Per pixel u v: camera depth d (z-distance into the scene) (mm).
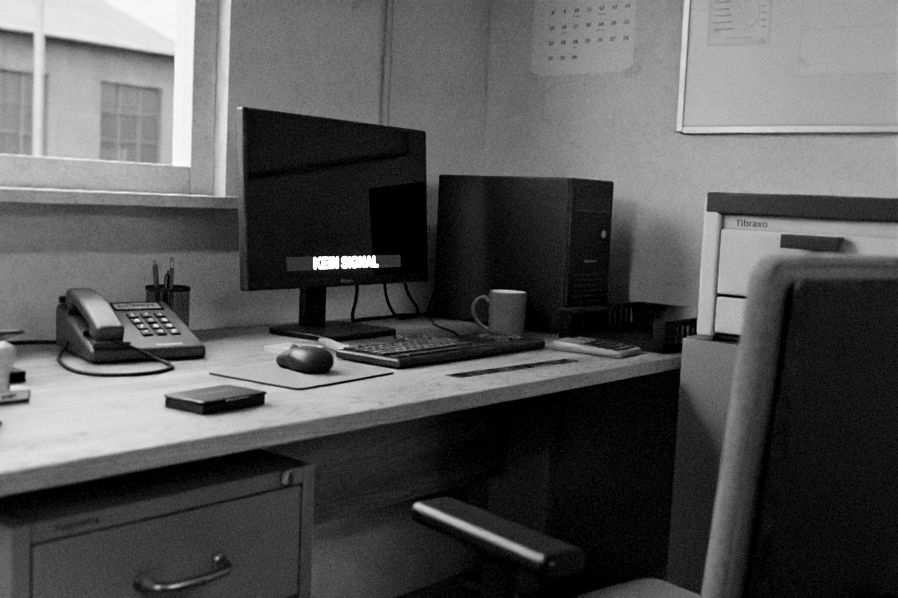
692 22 2403
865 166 2182
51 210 1886
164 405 1354
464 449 2561
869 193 2179
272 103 2251
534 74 2700
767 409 959
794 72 2256
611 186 2390
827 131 2212
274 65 2245
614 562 2609
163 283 2082
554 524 2720
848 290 960
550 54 2667
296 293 2353
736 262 1900
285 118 1970
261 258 1928
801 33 2243
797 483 968
